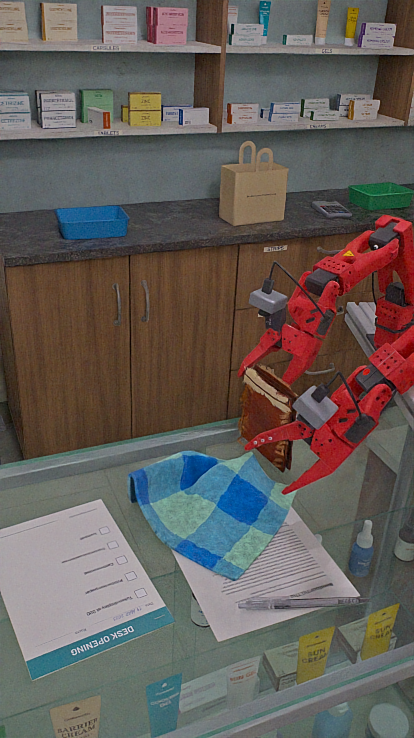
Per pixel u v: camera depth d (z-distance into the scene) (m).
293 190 2.690
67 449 2.348
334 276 0.886
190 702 1.063
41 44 1.902
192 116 2.212
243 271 2.280
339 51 2.257
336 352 2.631
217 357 2.411
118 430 2.395
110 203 2.424
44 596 0.703
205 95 2.263
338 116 2.423
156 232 2.177
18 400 2.207
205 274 2.228
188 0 2.201
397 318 1.038
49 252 1.975
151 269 2.143
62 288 2.057
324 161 2.682
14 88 2.125
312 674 0.841
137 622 0.679
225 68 2.353
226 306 2.321
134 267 2.117
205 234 2.180
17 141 2.203
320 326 0.877
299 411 0.681
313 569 0.753
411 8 2.360
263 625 0.684
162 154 2.412
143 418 2.412
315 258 2.371
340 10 2.414
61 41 2.013
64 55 2.136
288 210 2.461
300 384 2.630
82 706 0.714
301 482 0.774
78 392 2.255
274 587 0.728
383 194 2.482
